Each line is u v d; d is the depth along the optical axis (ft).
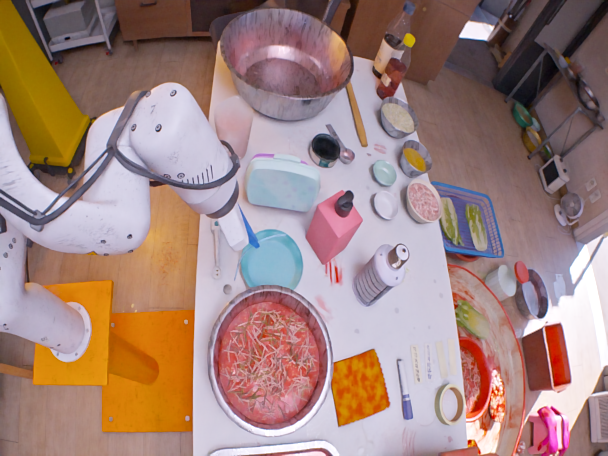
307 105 2.358
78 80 5.367
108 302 2.171
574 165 6.340
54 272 4.369
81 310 2.092
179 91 0.792
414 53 5.903
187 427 4.143
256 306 2.032
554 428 4.392
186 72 5.723
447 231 5.046
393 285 1.918
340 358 2.208
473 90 7.279
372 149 2.732
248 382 1.881
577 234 6.527
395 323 2.337
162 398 4.181
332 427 2.086
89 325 2.077
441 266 2.537
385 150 2.758
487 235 5.345
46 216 0.661
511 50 7.936
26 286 1.467
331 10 3.182
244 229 1.345
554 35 5.234
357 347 2.246
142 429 4.035
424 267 2.503
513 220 6.176
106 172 0.819
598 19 4.066
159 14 4.924
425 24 5.176
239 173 2.449
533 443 4.902
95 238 0.816
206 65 5.842
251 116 2.618
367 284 2.117
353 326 2.279
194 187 0.975
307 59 2.849
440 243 2.596
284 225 2.391
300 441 2.034
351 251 2.425
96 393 4.076
